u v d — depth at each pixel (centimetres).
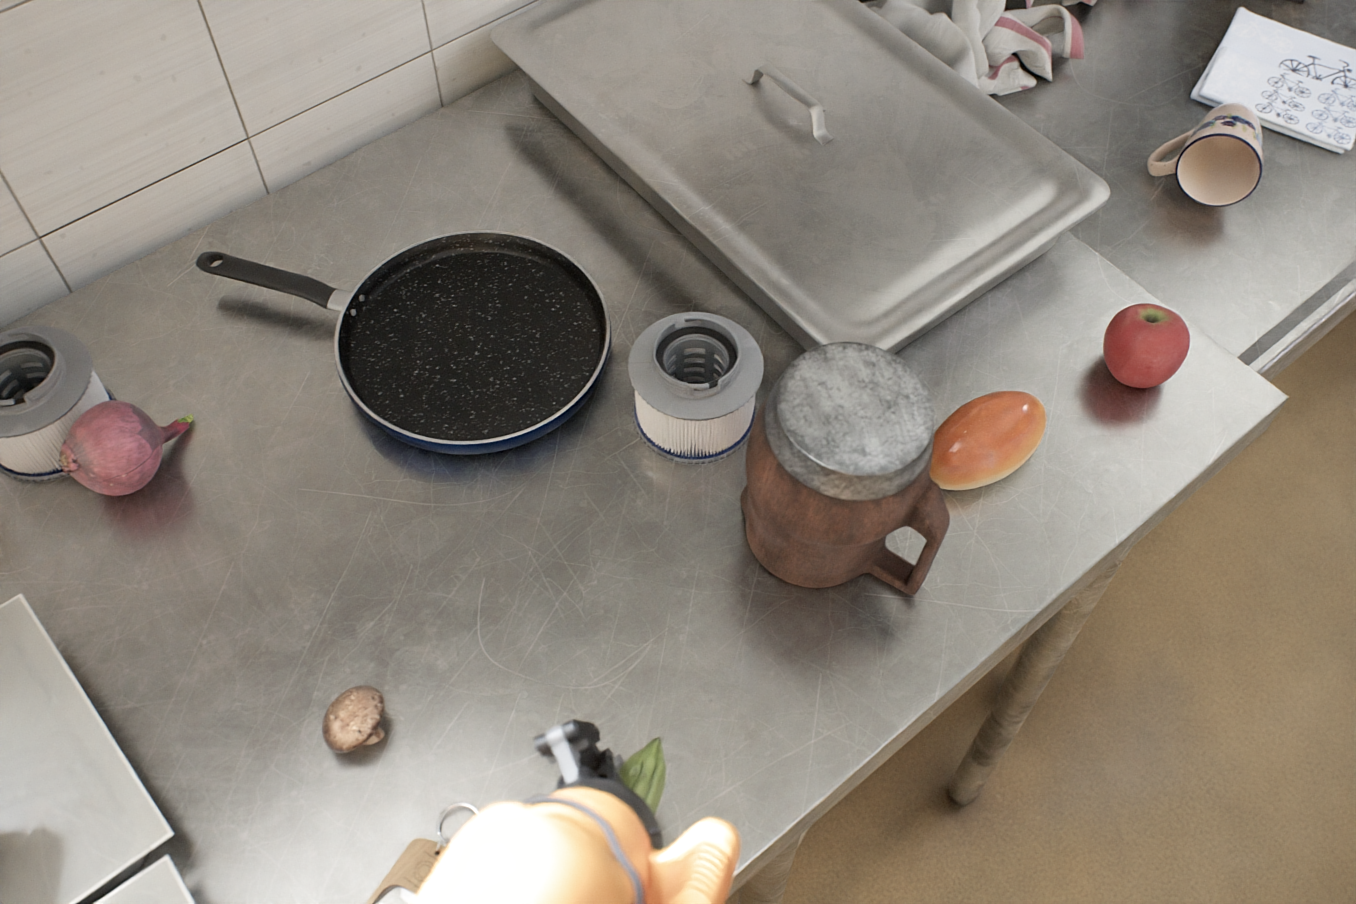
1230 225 137.5
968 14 139.0
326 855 83.4
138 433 94.5
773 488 85.0
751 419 103.6
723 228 107.0
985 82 145.9
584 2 124.1
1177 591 214.3
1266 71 150.0
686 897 60.0
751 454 87.2
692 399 96.8
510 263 111.9
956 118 115.7
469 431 101.7
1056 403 105.8
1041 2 158.8
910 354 108.4
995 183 111.1
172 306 109.5
